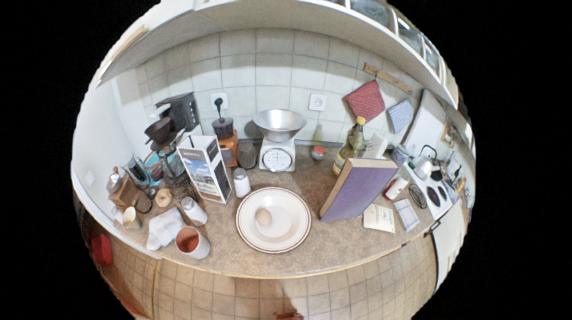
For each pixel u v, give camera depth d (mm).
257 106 585
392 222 378
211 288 781
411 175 587
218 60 416
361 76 446
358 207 368
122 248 726
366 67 398
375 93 459
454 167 521
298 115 515
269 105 583
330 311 639
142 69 333
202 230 374
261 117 517
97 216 260
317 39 355
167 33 155
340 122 634
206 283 806
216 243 350
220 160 382
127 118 507
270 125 548
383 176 267
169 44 261
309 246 357
